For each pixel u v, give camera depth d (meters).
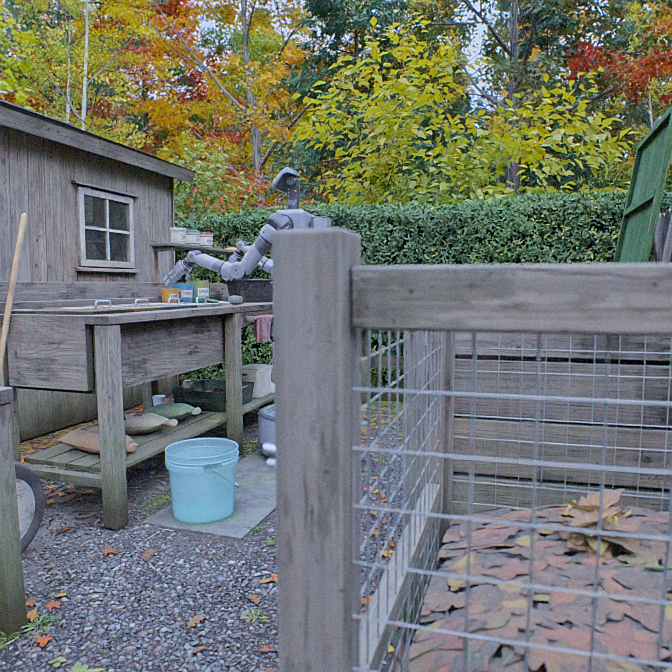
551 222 4.414
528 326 0.412
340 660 0.462
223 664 1.416
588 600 0.726
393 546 2.070
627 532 0.873
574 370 1.352
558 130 5.909
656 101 25.773
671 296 0.380
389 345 0.691
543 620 0.646
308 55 14.393
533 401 1.387
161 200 4.813
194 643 1.498
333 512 0.452
